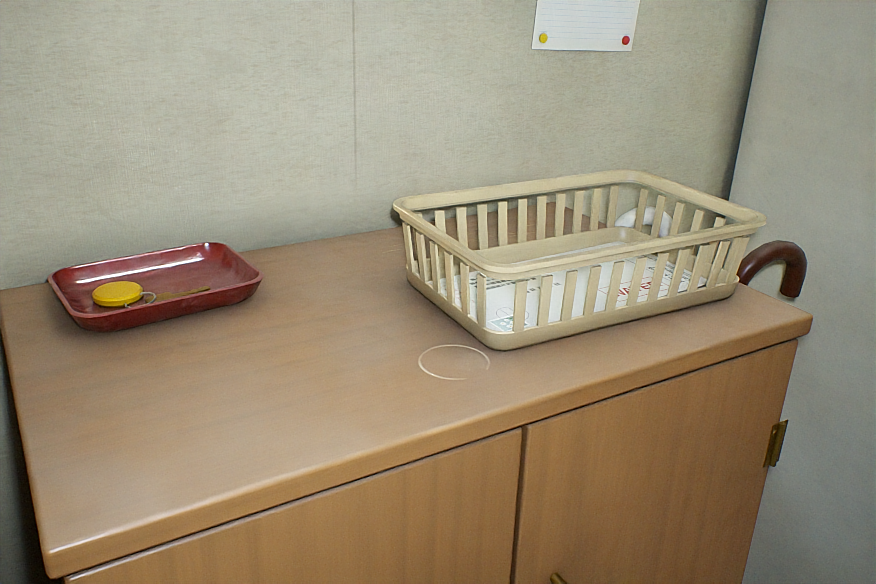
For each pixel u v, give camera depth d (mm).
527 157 919
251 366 556
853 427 1009
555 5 861
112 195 698
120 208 705
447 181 874
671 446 636
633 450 612
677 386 611
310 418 498
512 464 545
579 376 557
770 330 642
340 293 675
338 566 495
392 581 525
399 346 590
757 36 1042
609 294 608
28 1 615
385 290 684
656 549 681
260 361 563
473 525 547
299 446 470
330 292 676
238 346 582
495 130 882
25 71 631
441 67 818
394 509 502
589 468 591
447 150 859
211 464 452
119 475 441
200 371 547
